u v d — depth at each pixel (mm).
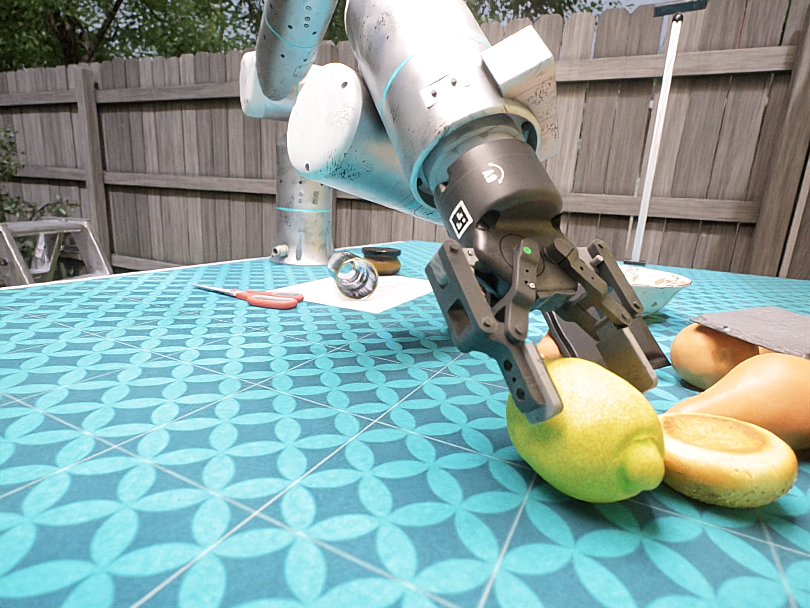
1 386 349
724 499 240
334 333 531
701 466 242
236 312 596
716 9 1867
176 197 3356
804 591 200
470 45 307
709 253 2036
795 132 1738
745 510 253
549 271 274
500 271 261
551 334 458
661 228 2096
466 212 277
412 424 327
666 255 2106
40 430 292
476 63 298
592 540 223
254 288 748
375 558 204
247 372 403
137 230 3603
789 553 222
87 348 438
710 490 240
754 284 1126
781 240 1818
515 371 232
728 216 1948
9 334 464
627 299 290
